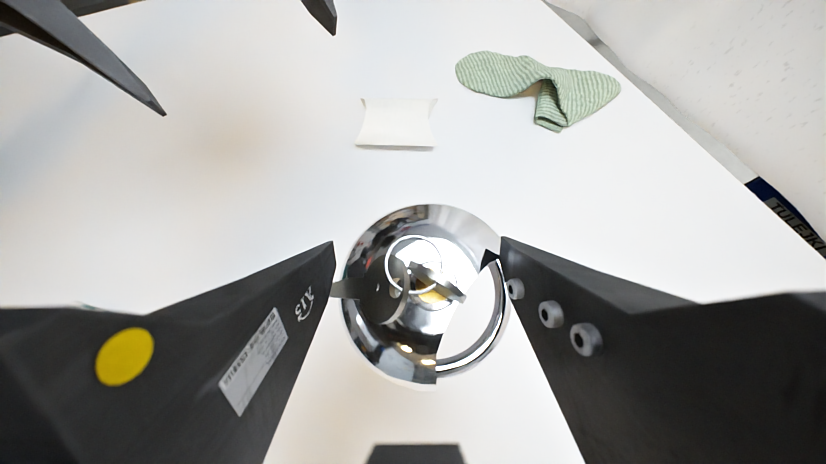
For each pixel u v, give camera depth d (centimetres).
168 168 34.2
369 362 10.2
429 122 36.5
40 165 34.5
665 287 27.9
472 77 38.9
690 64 34.1
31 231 31.1
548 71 34.8
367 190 32.6
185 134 36.2
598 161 33.8
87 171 34.1
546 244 29.8
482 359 10.5
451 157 34.3
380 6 46.2
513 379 24.9
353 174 33.5
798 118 28.4
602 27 41.6
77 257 29.8
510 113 36.9
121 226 31.2
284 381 7.5
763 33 28.0
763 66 28.9
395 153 34.6
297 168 33.9
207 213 31.7
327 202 32.1
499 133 35.6
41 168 34.4
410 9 45.8
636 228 30.4
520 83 36.9
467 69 39.5
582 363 6.3
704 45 32.3
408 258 10.4
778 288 27.7
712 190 32.1
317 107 37.7
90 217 31.7
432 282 8.7
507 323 10.8
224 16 45.7
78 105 38.4
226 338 5.6
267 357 6.8
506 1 46.3
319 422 23.8
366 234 11.3
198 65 41.2
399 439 23.3
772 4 26.9
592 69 39.9
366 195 32.4
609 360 5.6
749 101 31.0
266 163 34.3
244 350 6.0
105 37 43.9
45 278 29.0
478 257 10.5
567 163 33.8
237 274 28.9
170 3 47.2
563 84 34.9
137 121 37.1
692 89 34.7
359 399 24.4
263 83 39.6
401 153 34.6
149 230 31.0
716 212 31.0
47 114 37.8
